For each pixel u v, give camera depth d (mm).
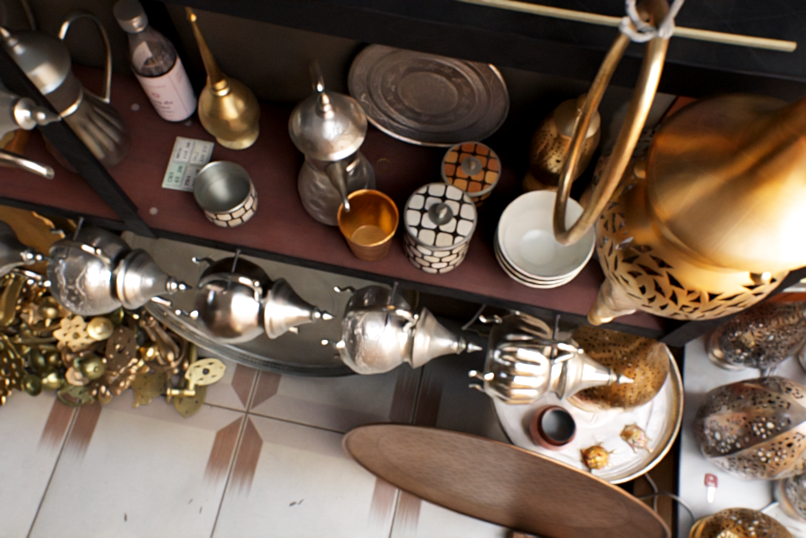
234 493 1638
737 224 362
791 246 364
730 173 357
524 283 824
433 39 428
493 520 1601
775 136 336
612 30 417
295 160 933
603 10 421
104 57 957
